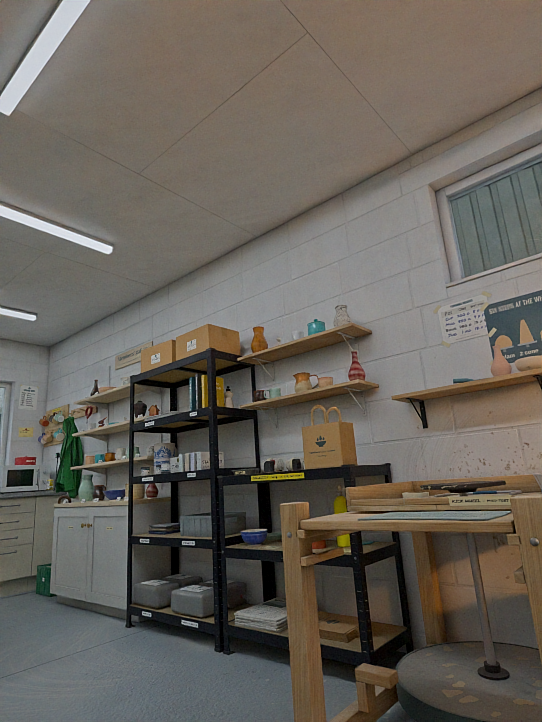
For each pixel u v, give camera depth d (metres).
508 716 1.283
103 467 4.094
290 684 1.950
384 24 1.802
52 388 5.183
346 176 2.698
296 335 2.735
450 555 2.099
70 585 3.554
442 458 2.188
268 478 2.345
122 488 3.942
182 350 3.103
